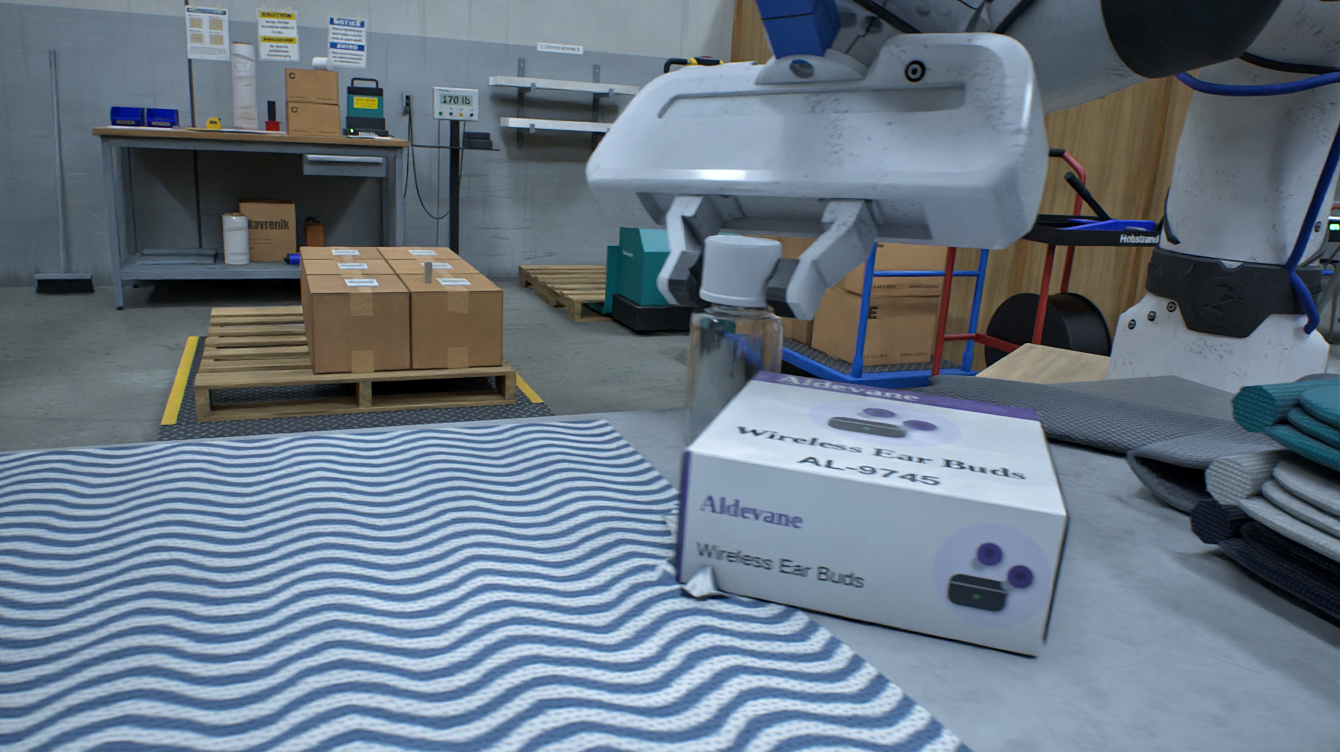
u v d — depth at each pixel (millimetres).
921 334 3635
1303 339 683
